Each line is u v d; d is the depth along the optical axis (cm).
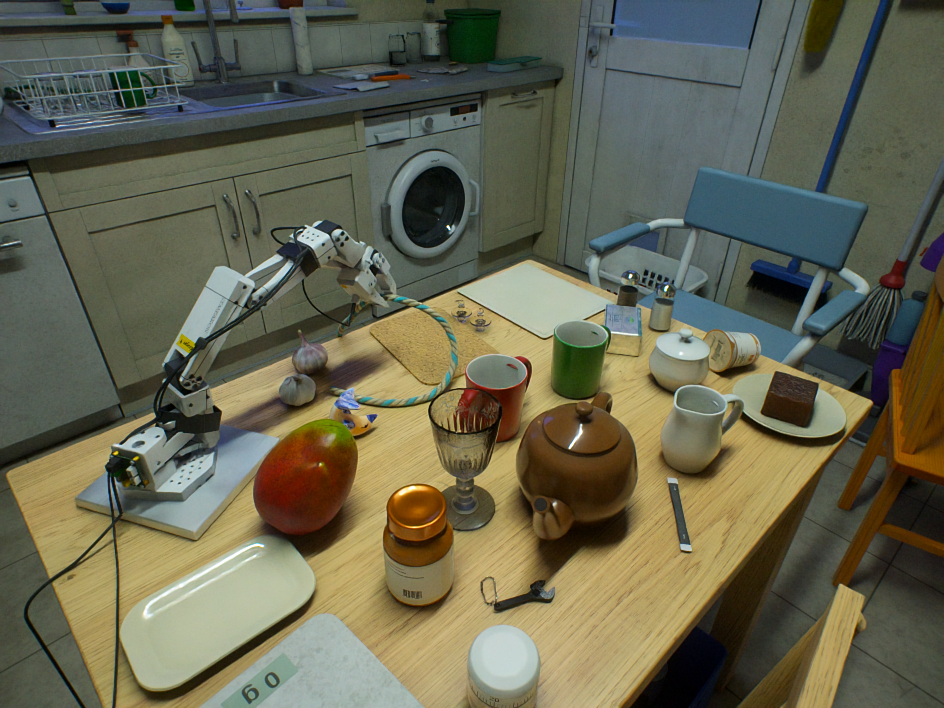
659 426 85.3
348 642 55.9
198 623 58.6
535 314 111.0
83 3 203.4
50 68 192.7
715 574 64.8
